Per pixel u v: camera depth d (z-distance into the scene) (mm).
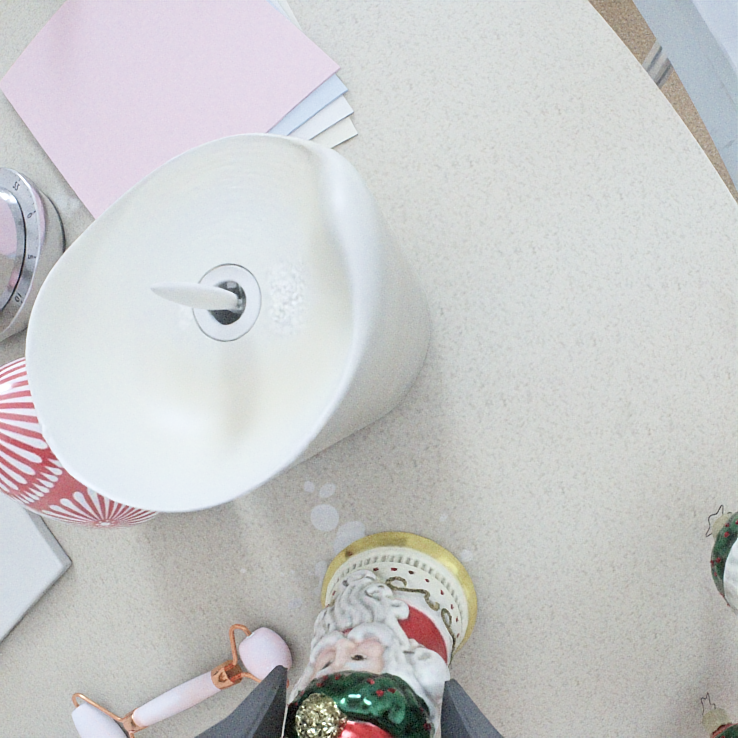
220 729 73
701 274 157
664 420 167
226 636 183
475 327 161
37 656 189
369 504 172
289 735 100
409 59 141
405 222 153
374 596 139
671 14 211
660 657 185
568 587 179
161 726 195
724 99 219
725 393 165
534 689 188
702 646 185
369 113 145
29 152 143
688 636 184
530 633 182
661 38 233
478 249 155
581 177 150
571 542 175
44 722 198
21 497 98
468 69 142
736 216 152
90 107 137
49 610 183
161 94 138
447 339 161
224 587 179
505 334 161
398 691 106
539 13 137
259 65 137
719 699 191
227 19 132
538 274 157
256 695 89
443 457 169
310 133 145
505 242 155
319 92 141
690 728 194
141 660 187
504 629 182
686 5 195
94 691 192
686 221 153
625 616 181
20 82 132
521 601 180
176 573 178
